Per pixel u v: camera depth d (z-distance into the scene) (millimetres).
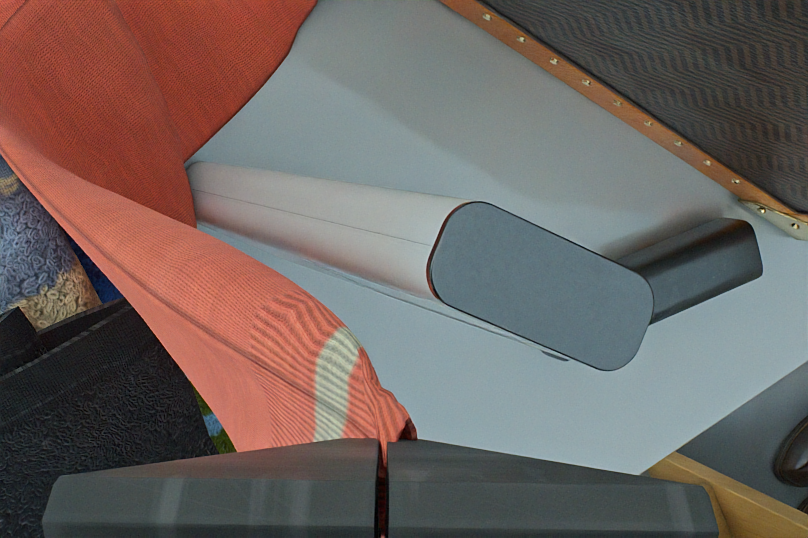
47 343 298
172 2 346
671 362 425
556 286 204
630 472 424
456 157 387
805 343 444
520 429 406
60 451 291
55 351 289
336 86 371
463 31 383
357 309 381
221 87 355
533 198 399
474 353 397
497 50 388
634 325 210
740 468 1655
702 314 427
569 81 390
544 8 341
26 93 290
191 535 99
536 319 203
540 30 360
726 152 385
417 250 201
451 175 387
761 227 432
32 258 298
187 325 222
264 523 99
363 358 193
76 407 291
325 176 373
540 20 352
